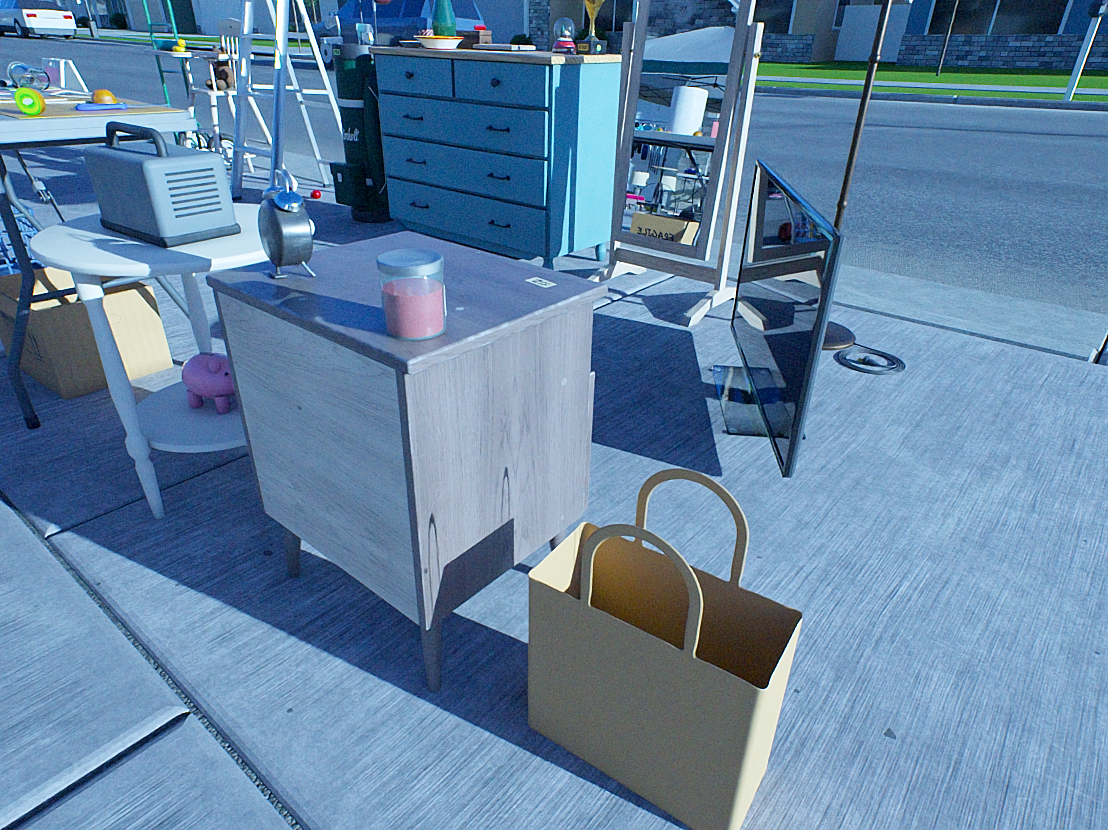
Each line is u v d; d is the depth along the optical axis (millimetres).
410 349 856
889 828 966
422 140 3224
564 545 1019
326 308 975
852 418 1992
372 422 931
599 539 844
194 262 1226
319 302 995
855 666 1208
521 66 2705
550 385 1083
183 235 1301
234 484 1648
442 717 1101
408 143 3264
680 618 1020
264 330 1036
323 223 3852
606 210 3177
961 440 1894
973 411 2043
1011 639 1272
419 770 1023
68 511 1549
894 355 2393
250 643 1227
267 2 4026
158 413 1554
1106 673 1212
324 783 1004
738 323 2335
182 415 1548
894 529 1546
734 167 2493
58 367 1954
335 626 1263
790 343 1654
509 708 1117
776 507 1608
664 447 1832
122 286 2196
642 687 903
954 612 1327
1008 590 1384
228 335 1121
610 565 1060
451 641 1237
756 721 815
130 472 1685
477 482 1020
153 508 1511
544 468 1145
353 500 1046
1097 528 1567
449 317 954
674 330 2562
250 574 1380
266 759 1037
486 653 1214
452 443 949
